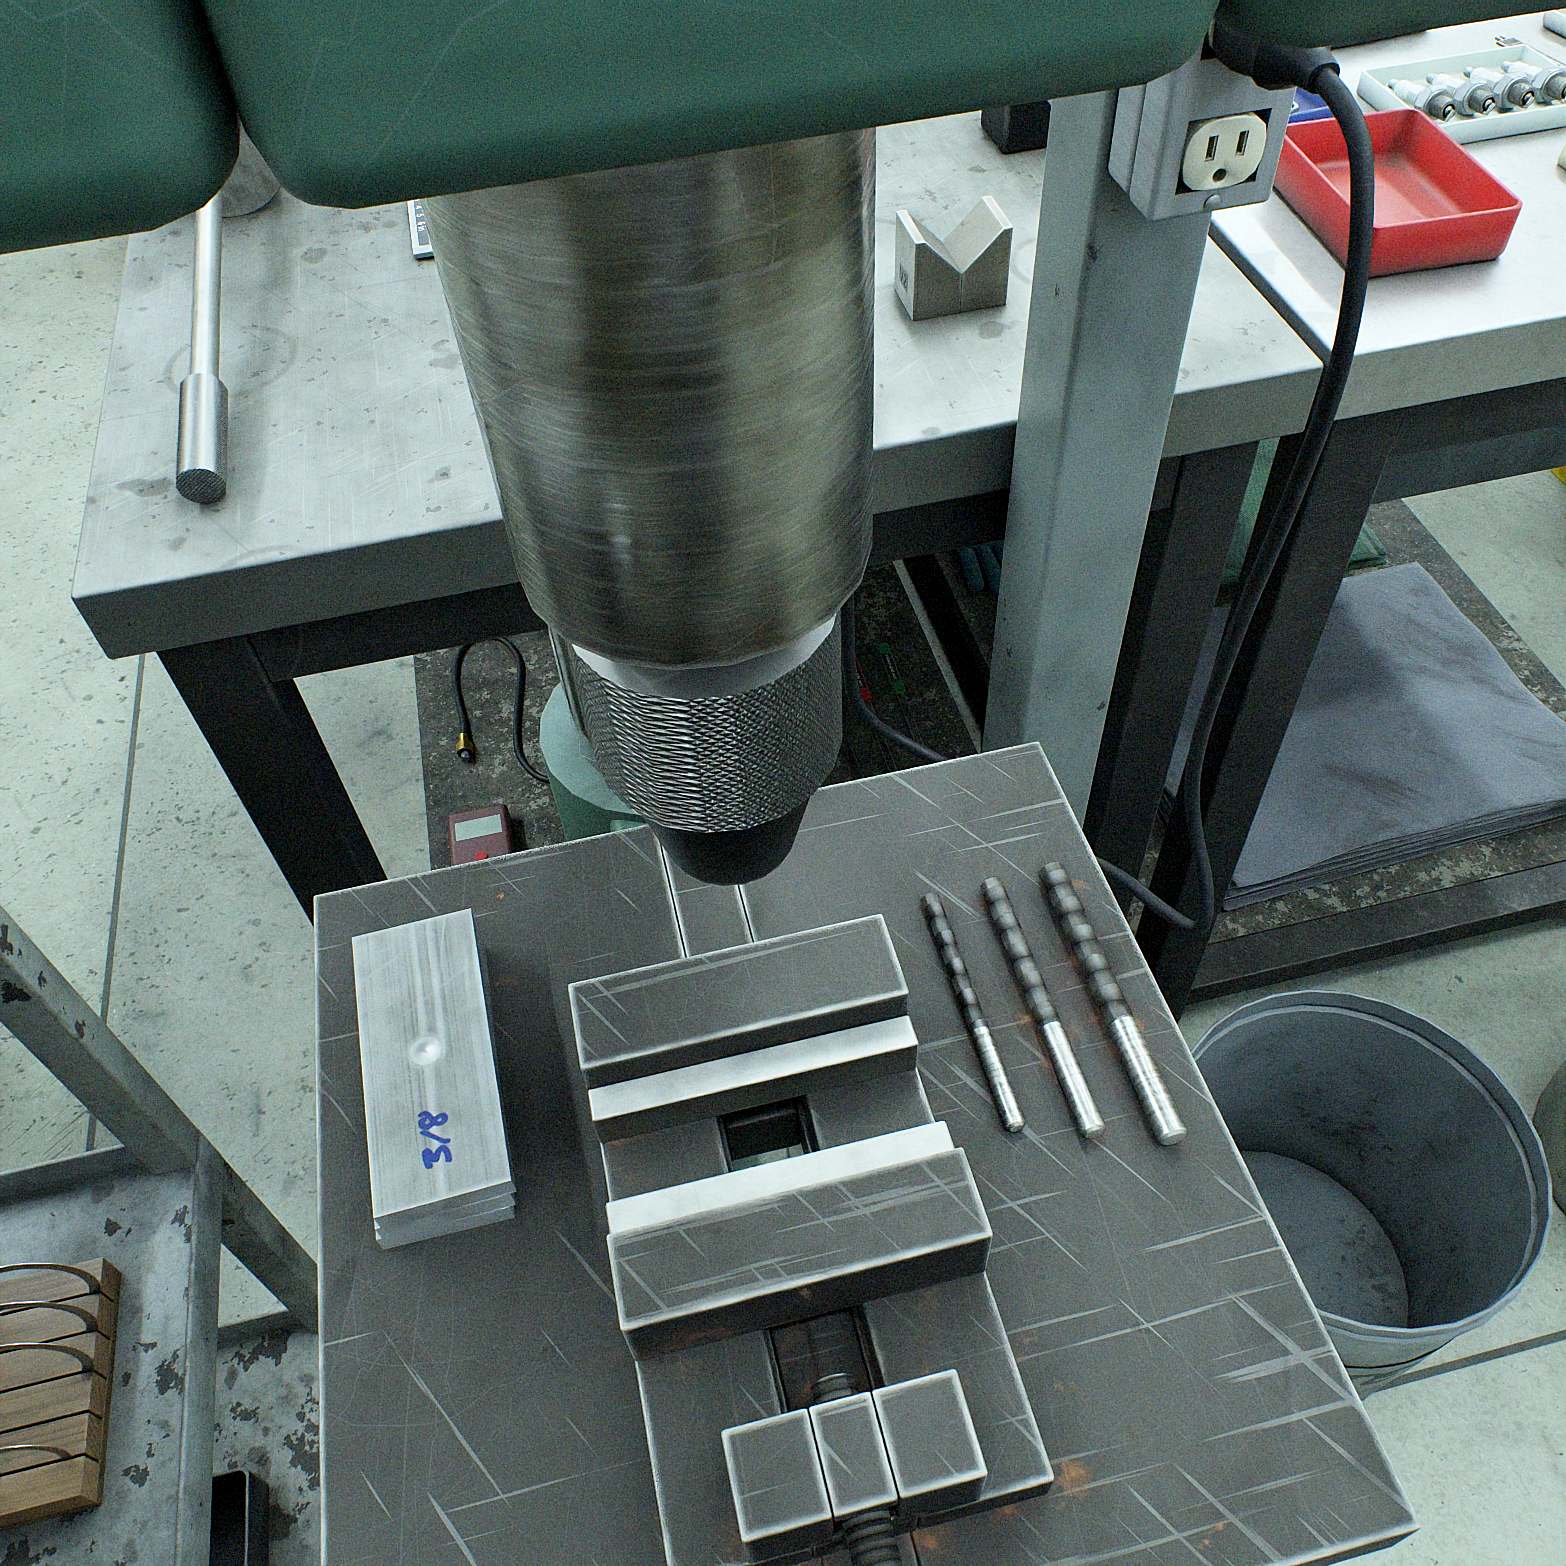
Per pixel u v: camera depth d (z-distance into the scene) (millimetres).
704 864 268
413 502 719
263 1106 1487
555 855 492
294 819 861
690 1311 341
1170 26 96
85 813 1776
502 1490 356
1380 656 1582
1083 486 699
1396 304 794
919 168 932
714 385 168
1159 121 511
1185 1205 396
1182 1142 409
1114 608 776
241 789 830
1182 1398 362
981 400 753
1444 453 1017
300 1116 1477
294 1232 1392
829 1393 334
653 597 194
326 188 92
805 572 199
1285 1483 348
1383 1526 341
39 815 1778
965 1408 323
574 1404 369
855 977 401
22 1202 897
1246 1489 348
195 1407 787
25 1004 708
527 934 470
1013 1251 390
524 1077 434
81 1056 754
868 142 165
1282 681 1003
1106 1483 350
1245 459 816
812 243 161
